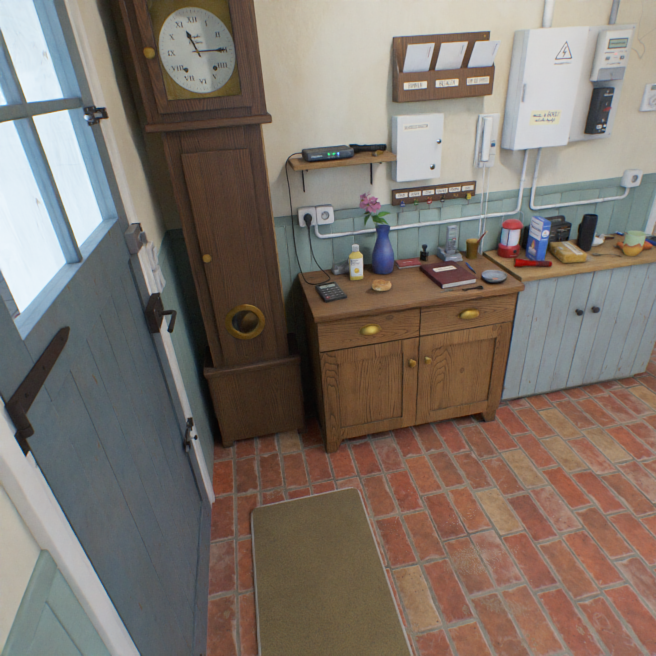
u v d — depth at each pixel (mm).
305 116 1909
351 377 2040
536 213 2346
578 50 1887
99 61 1346
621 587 1609
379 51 1848
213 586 1704
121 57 1651
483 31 1875
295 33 1757
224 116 1605
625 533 1788
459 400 2248
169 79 1571
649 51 2072
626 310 2312
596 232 2479
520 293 2122
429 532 1845
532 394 2540
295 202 2073
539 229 2127
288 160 1947
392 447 2270
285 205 2069
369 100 1929
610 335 2374
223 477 2167
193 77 1579
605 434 2258
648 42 2052
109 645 782
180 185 1703
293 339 2305
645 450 2152
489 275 2036
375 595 1631
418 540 1817
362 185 2098
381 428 2220
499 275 2024
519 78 1919
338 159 1866
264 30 1732
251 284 1936
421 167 2029
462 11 1838
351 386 2065
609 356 2448
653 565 1672
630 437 2230
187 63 1556
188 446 1657
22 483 589
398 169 2012
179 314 1962
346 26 1781
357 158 1858
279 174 1999
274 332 2072
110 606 822
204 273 1887
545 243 2144
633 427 2288
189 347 2085
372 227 2199
